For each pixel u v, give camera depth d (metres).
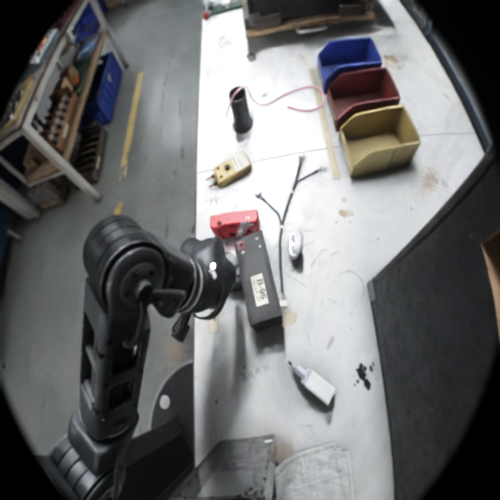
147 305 0.224
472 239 0.199
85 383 0.258
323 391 0.423
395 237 0.528
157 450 0.766
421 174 0.560
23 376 1.473
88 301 0.216
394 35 0.720
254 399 0.485
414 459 0.317
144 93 2.075
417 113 0.613
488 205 0.172
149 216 1.654
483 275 0.186
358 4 0.661
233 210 0.623
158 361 1.348
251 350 0.514
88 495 0.232
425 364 0.295
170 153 1.790
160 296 0.210
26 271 1.740
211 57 0.826
